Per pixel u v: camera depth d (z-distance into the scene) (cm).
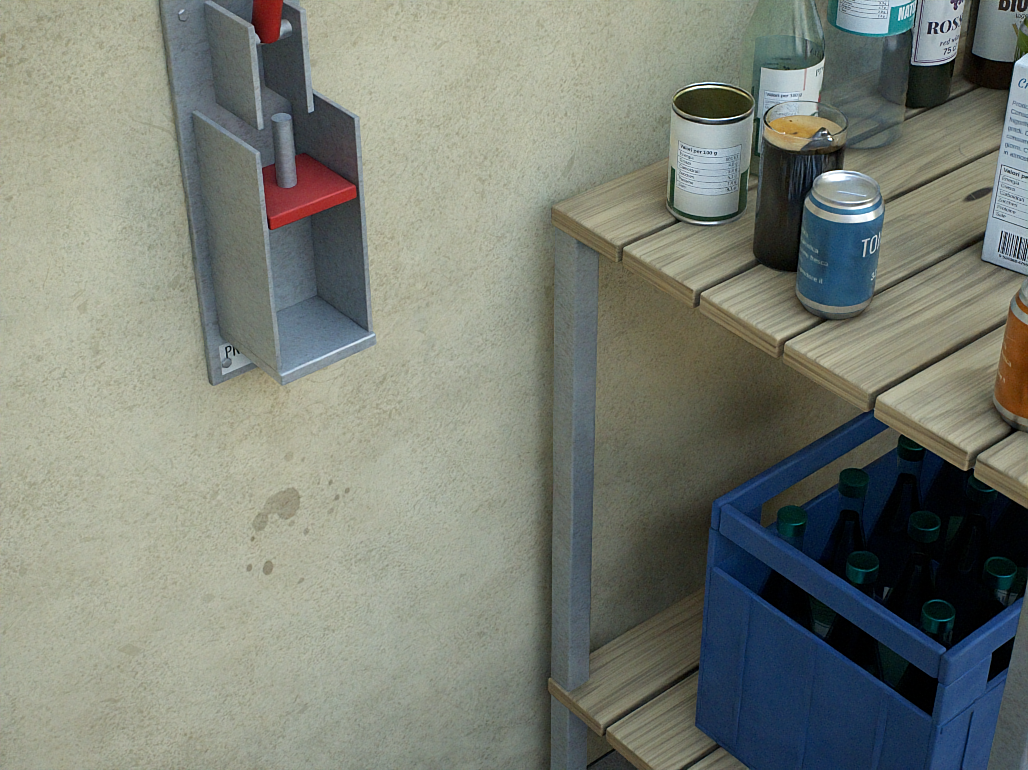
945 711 162.9
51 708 158.8
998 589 170.7
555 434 181.5
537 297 176.2
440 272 165.6
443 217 162.6
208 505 159.9
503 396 179.7
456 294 168.4
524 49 159.5
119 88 134.1
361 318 148.7
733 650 184.3
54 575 151.9
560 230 167.0
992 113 180.7
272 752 181.7
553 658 200.0
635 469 200.6
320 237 149.0
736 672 185.5
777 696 181.4
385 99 151.6
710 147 157.9
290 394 160.2
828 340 147.2
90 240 138.6
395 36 149.2
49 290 138.3
